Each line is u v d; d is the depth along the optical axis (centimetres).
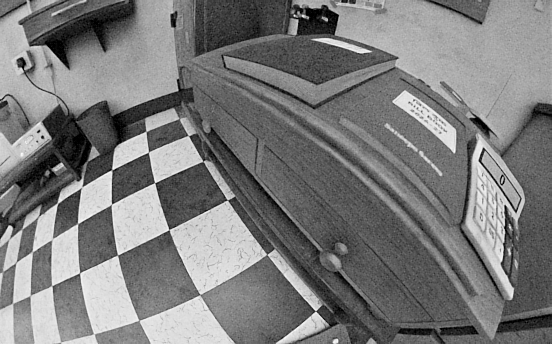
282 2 43.1
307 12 38.1
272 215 30.4
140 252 40.0
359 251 14.7
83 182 52.5
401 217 8.0
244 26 45.8
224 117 30.7
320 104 14.7
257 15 44.2
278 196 25.6
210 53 35.7
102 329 16.2
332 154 11.5
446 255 5.1
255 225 53.1
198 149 76.4
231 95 24.5
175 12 45.6
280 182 23.3
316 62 15.4
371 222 12.3
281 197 24.9
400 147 9.6
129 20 42.5
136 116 90.6
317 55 17.2
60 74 29.8
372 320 15.8
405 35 23.3
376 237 12.2
